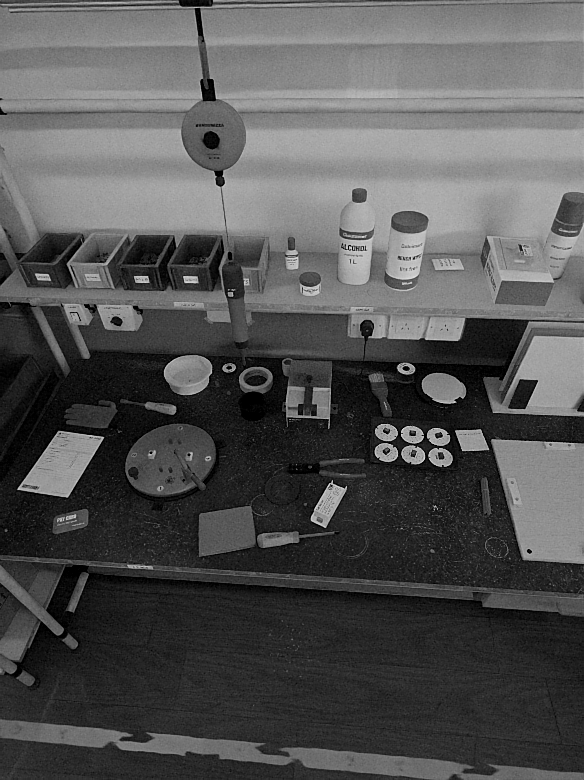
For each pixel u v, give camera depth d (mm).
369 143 1184
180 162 1252
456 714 1537
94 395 1536
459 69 1063
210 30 1048
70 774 1450
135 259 1270
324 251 1398
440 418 1434
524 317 1170
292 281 1249
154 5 837
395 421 1418
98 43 1082
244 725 1529
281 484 1280
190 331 1648
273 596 1817
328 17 1017
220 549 1141
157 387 1556
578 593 1060
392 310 1164
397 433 1389
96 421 1446
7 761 1476
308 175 1249
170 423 1444
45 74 1133
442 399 1464
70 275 1268
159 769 1454
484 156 1184
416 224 1095
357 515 1209
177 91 1137
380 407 1472
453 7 989
